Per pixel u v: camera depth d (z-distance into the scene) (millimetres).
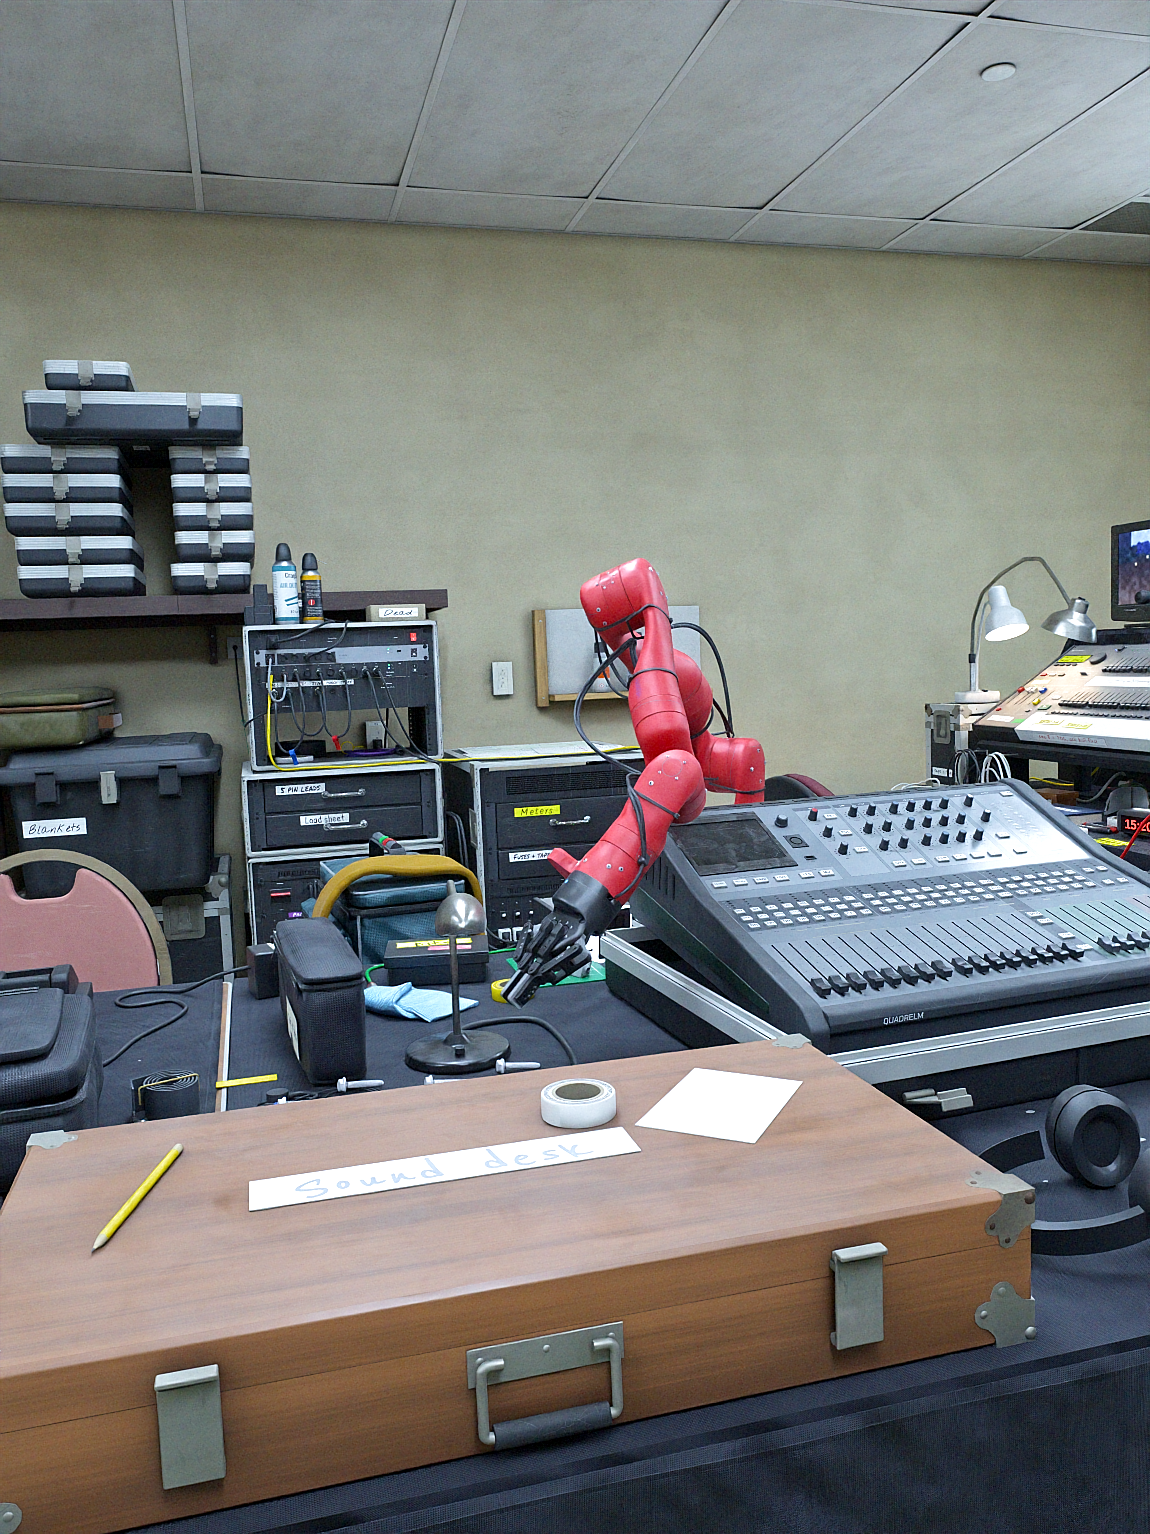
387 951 1812
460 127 3261
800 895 1583
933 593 4596
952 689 4651
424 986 1789
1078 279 4653
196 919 3543
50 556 3342
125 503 3509
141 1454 672
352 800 3251
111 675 3838
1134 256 4609
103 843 3268
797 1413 758
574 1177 862
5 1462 652
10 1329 690
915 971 1404
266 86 2982
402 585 4060
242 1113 1012
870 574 4519
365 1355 701
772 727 4463
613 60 2925
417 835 3311
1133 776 3709
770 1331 771
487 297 4058
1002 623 3606
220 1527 677
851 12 2750
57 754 3215
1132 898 1627
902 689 4593
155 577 3850
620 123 3276
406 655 3370
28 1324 695
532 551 4169
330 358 3938
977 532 4625
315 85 2985
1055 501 4705
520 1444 716
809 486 4424
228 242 3827
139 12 2634
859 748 4565
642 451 4245
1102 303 4690
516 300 4084
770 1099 994
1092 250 4517
